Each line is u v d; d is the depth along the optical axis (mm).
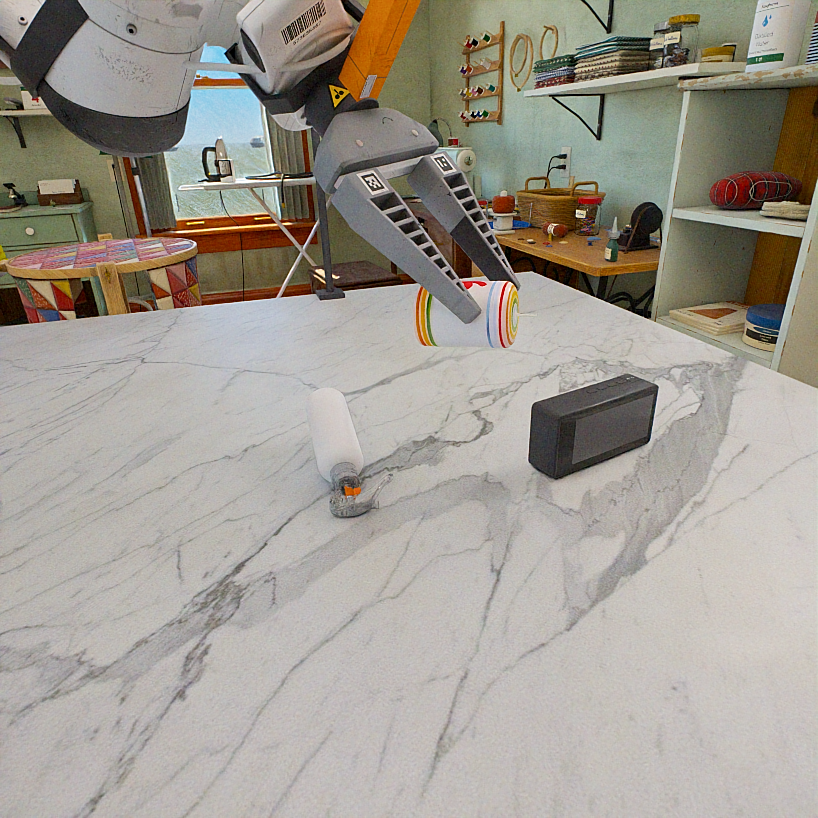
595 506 573
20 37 415
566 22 2201
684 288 1498
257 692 394
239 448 707
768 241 1473
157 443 727
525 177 2671
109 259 1510
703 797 322
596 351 969
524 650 418
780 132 1397
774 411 746
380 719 372
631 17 1876
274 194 3523
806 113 1328
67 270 1400
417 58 3498
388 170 428
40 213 2869
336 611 458
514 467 645
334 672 406
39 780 344
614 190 2092
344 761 348
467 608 456
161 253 1563
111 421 789
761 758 341
